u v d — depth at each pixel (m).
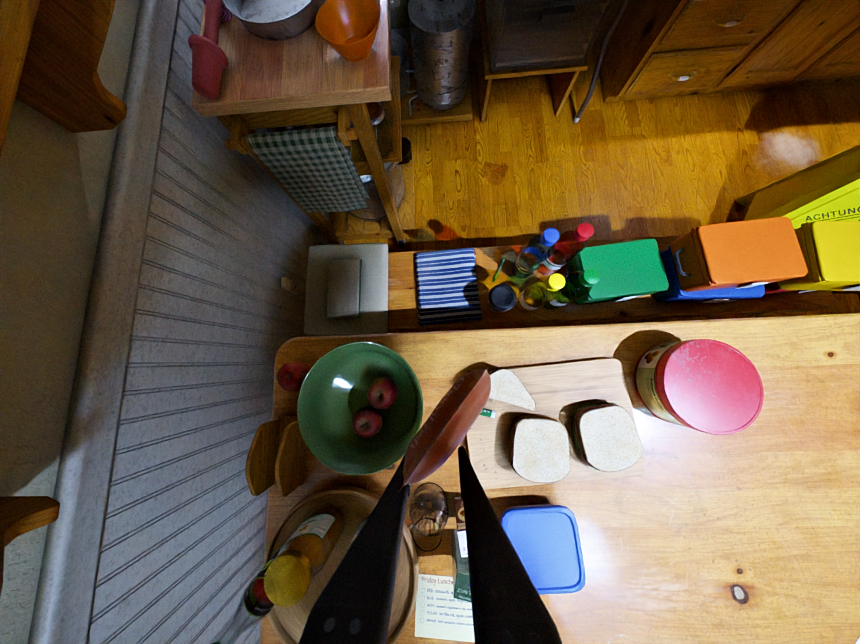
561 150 1.470
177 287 0.588
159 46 0.560
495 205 1.441
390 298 0.926
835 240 0.678
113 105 0.390
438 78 1.336
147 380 0.519
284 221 1.019
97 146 0.463
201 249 0.652
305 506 0.526
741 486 0.513
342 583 0.108
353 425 0.520
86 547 0.413
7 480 0.352
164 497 0.541
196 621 0.597
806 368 0.540
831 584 0.481
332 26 0.577
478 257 0.931
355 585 0.107
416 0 1.163
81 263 0.435
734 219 1.351
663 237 0.903
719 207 1.366
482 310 0.900
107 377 0.448
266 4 0.633
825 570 0.484
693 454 0.527
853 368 0.535
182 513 0.576
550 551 0.480
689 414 0.471
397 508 0.142
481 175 1.474
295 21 0.587
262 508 0.826
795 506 0.503
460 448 0.190
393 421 0.554
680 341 0.522
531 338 0.582
